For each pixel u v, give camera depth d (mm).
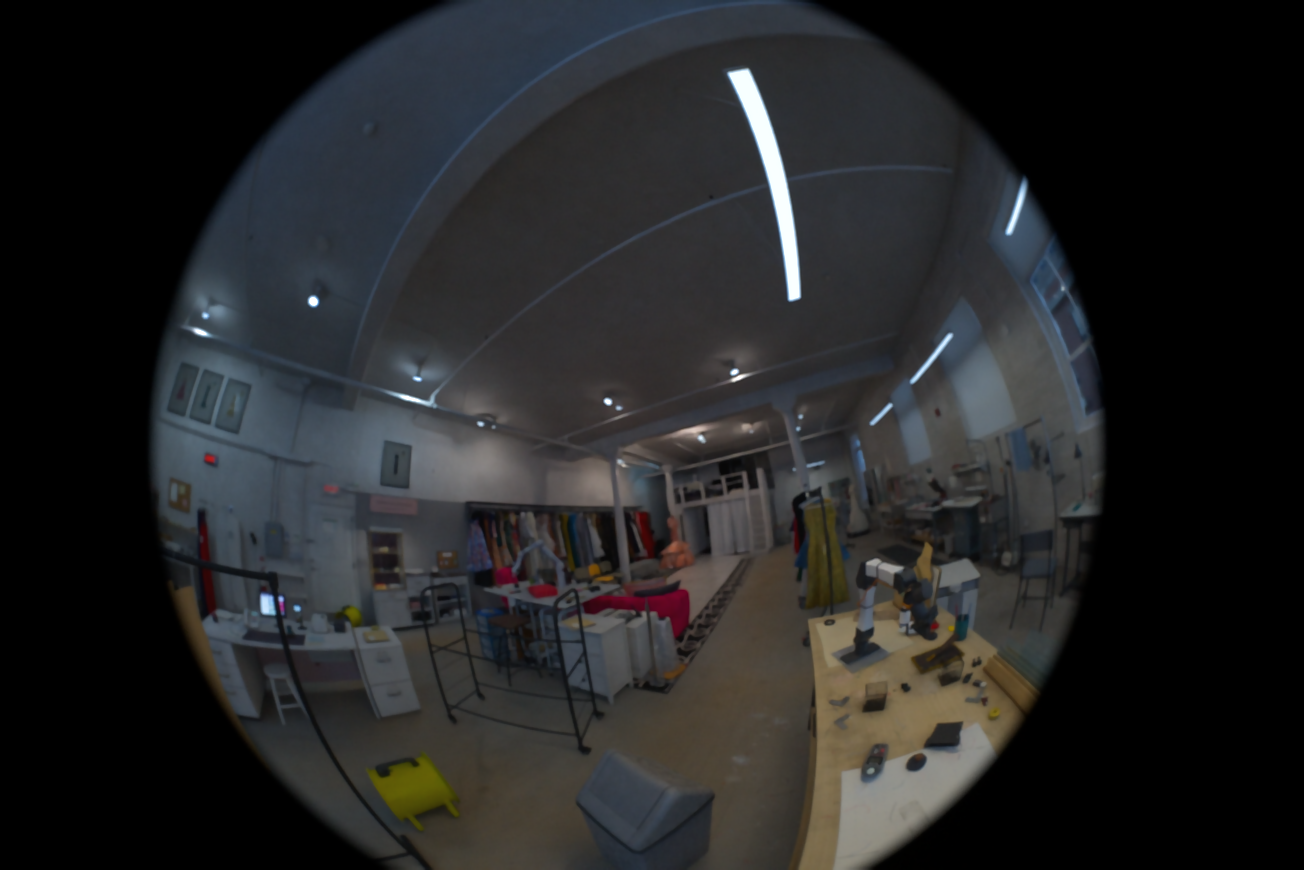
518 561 3300
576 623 2223
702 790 399
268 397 1757
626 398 5606
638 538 9940
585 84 588
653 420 6987
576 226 1951
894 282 2235
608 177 1505
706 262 2478
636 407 6097
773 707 1325
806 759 668
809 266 2375
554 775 879
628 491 11342
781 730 1032
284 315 1276
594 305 3020
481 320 2880
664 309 3207
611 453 7692
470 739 1082
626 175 1500
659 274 2639
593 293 2827
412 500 4212
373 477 3611
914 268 1846
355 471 3305
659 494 13889
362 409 3572
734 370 4460
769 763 763
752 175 1420
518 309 2859
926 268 1738
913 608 448
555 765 982
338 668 1036
